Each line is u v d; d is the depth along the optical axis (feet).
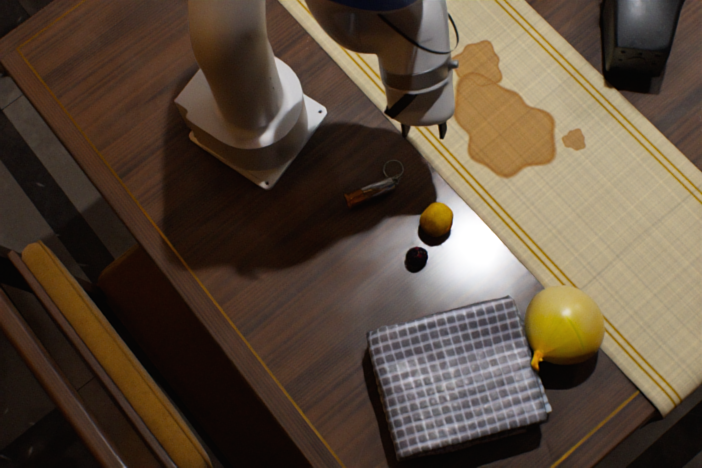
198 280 3.972
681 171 3.972
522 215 3.961
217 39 3.269
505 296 3.639
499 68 4.162
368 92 4.166
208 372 4.769
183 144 4.156
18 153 6.917
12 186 6.844
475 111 4.111
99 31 4.345
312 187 4.060
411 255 3.872
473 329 3.611
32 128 6.968
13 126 6.982
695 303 3.810
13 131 6.970
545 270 3.886
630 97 4.087
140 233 4.049
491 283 3.890
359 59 4.215
